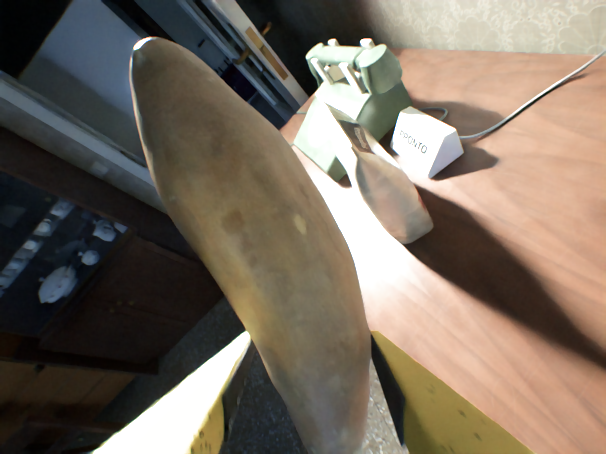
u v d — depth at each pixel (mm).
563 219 276
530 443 217
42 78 1650
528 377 236
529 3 363
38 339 1660
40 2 2788
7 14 2746
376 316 349
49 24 2893
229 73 3493
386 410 1017
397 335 321
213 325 1935
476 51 472
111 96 1824
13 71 2976
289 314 91
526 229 292
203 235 91
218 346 1789
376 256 393
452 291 308
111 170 1612
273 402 1330
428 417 68
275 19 1158
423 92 505
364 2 623
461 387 261
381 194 286
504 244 298
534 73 380
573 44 360
